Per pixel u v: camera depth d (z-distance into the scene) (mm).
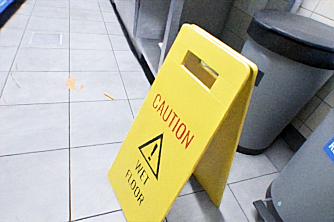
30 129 881
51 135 880
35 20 1700
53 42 1481
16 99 995
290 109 820
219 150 586
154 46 1337
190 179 856
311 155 640
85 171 789
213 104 409
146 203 588
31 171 746
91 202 707
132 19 1361
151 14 1322
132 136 641
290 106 808
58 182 735
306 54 657
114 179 738
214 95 407
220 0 1408
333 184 570
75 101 1069
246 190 869
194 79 446
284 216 737
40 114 955
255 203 748
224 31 1596
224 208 788
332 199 581
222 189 673
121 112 1076
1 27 1498
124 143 679
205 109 424
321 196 605
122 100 1150
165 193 524
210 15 1458
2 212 632
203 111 428
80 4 2221
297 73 710
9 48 1313
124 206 686
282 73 728
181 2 815
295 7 1008
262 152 1050
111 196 737
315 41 632
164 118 523
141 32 1380
